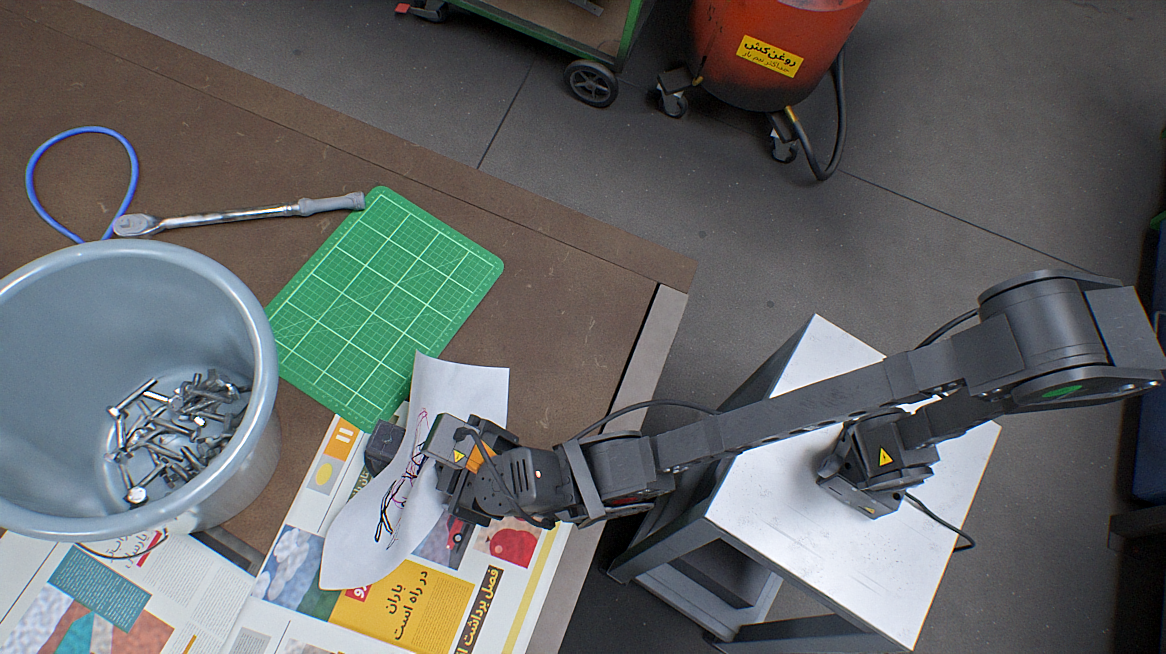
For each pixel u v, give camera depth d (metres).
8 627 0.909
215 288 0.822
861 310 2.200
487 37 2.355
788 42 1.946
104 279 0.836
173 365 1.022
